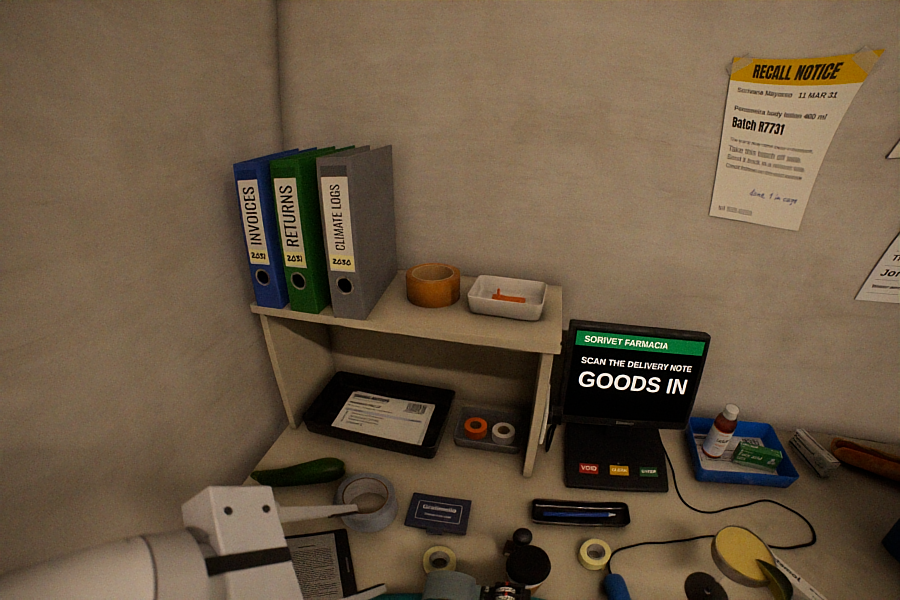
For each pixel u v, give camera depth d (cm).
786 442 78.1
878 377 71.1
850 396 74.6
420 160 76.6
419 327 65.5
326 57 70.3
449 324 66.5
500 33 62.0
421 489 74.6
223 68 58.3
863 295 64.2
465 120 71.0
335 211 59.3
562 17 58.1
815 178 57.8
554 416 72.4
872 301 64.6
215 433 69.6
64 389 39.9
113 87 41.2
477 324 66.5
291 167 57.5
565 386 77.1
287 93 75.4
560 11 57.6
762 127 56.9
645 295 77.9
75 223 39.4
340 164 55.7
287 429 87.9
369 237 66.5
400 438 86.4
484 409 91.8
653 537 61.6
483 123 70.6
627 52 58.2
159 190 51.4
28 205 35.1
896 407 73.3
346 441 85.7
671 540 60.4
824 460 67.6
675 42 55.1
